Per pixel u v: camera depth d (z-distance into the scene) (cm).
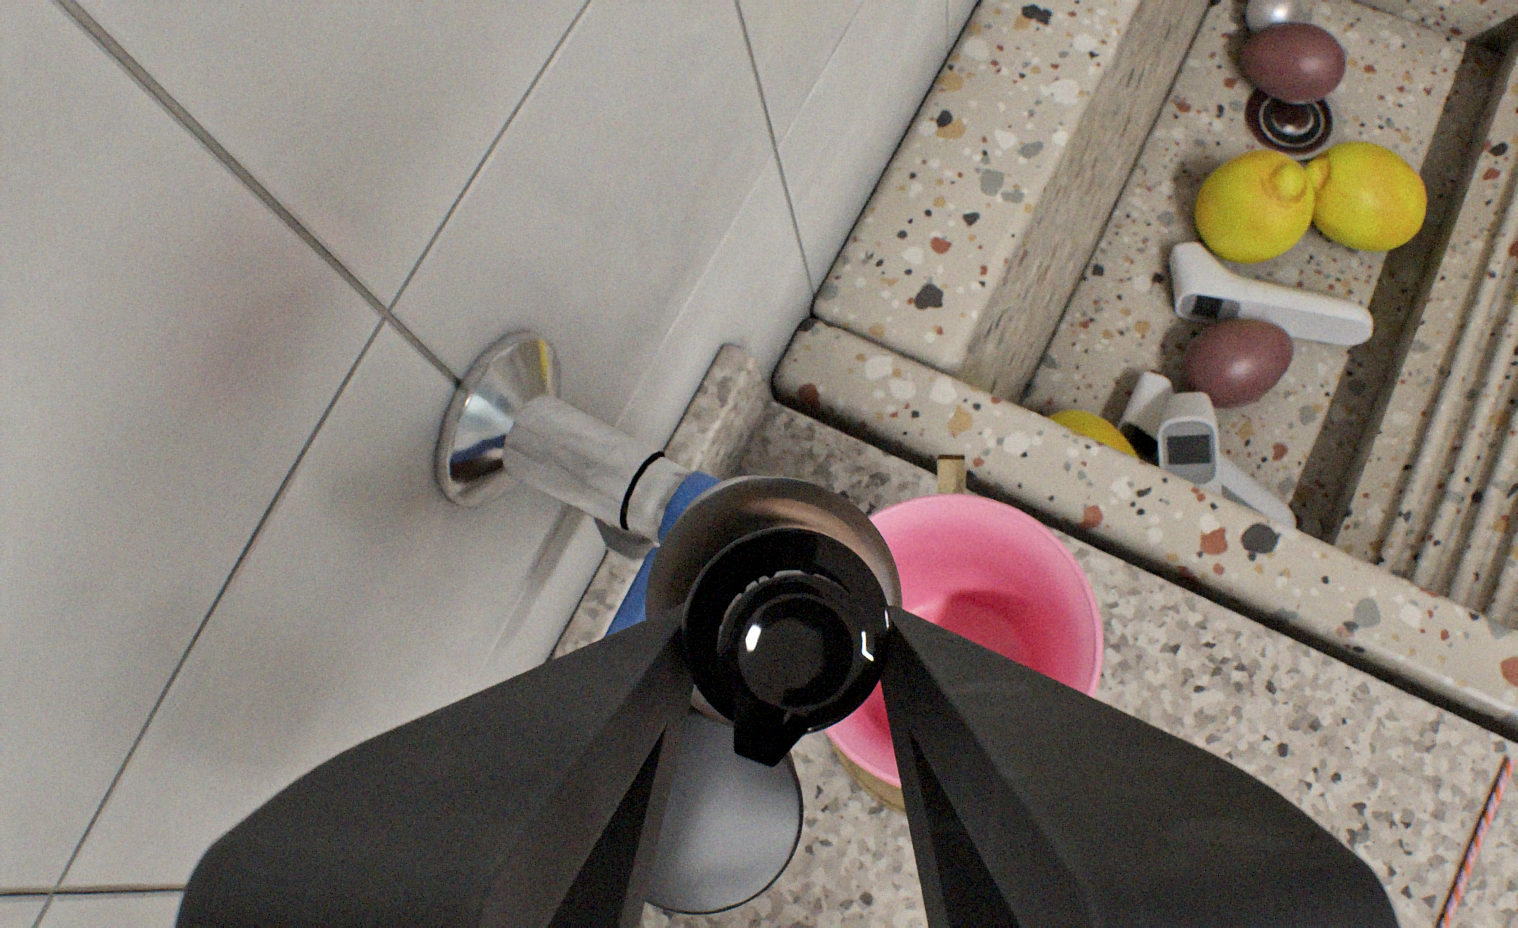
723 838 18.4
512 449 32.5
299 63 21.4
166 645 24.9
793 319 55.1
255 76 20.5
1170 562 50.1
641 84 33.3
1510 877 42.5
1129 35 60.1
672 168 37.4
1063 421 76.8
